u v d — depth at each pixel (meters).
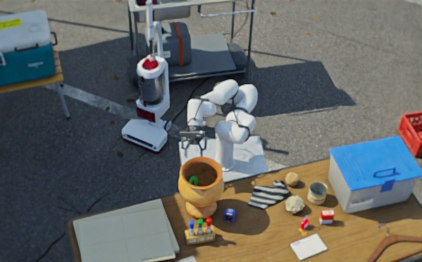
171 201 3.167
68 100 4.785
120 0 5.797
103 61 5.138
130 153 4.401
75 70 5.047
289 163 4.370
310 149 4.473
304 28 5.543
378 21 5.659
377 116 4.740
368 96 4.904
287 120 4.683
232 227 3.060
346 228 3.070
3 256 3.751
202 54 4.950
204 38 5.103
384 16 5.722
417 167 3.076
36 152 4.384
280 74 5.071
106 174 4.255
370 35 5.497
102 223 3.014
